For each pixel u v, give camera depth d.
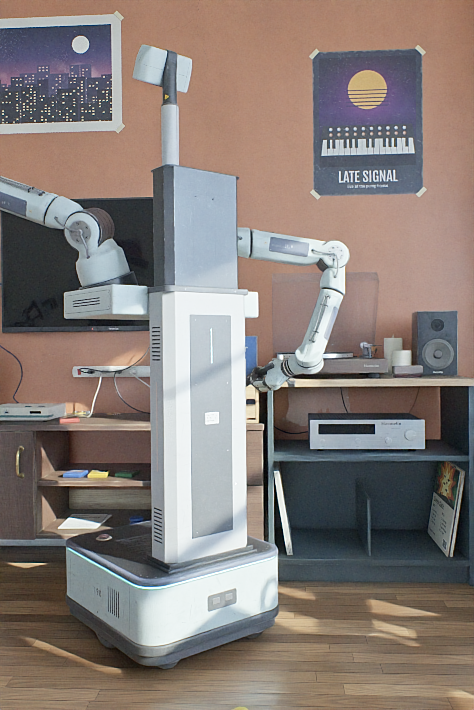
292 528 2.822
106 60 2.889
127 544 2.040
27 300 2.850
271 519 2.419
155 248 1.852
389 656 1.851
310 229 2.844
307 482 2.817
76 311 1.959
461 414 2.466
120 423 2.479
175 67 2.005
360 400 2.839
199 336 1.840
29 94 2.912
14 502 2.478
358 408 2.840
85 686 1.703
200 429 1.843
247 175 2.858
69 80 2.900
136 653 1.734
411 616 2.120
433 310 2.816
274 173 2.851
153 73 1.995
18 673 1.775
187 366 1.819
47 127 2.908
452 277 2.809
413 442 2.463
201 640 1.794
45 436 2.596
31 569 2.604
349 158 2.829
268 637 1.978
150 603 1.722
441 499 2.609
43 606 2.231
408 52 2.808
